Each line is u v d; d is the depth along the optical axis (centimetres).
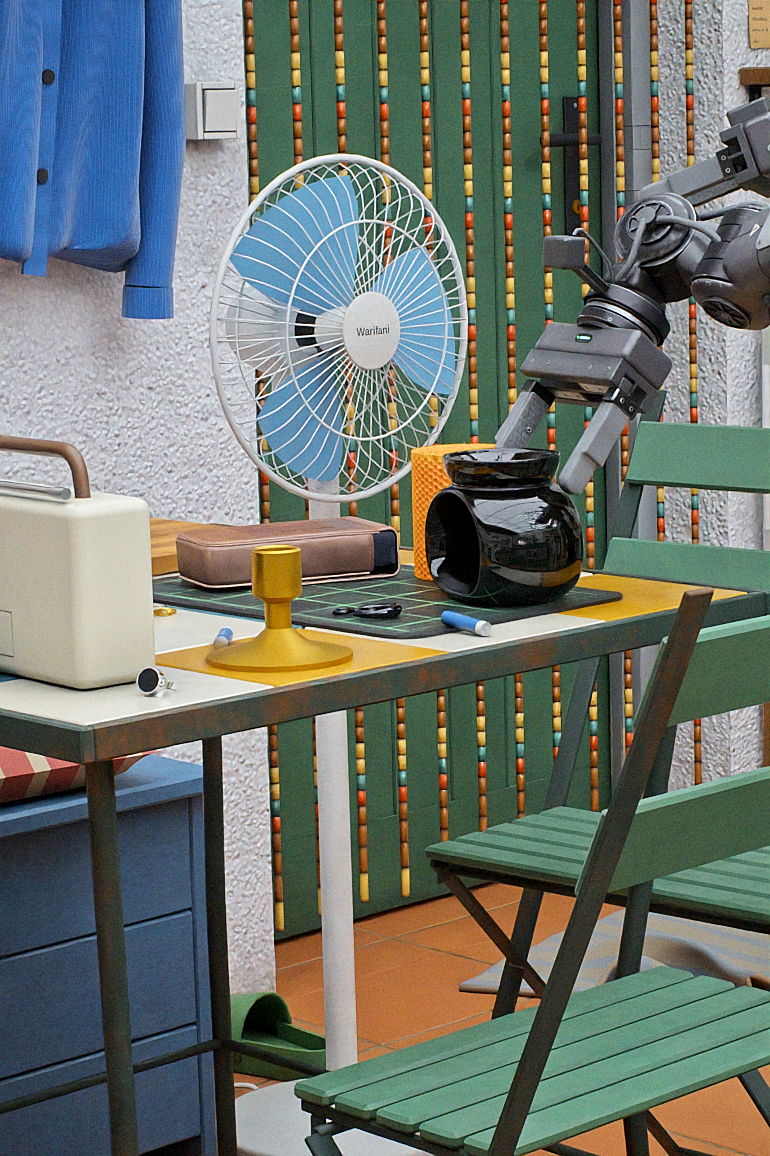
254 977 365.4
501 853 256.0
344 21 385.6
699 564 271.6
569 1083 194.4
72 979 285.4
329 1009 317.4
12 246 314.6
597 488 427.6
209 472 352.8
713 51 411.3
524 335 414.3
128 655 192.6
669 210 224.3
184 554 231.7
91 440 340.1
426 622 212.4
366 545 232.2
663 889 242.6
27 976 281.6
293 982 376.2
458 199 402.9
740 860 251.6
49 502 191.9
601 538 429.2
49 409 335.5
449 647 203.7
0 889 278.5
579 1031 205.4
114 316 340.7
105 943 189.8
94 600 190.4
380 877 404.4
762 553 267.5
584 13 393.9
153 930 291.9
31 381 333.5
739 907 237.1
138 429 344.8
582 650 209.4
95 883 188.7
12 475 332.8
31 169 315.4
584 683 277.2
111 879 188.5
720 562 270.2
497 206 408.2
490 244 408.0
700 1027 205.5
